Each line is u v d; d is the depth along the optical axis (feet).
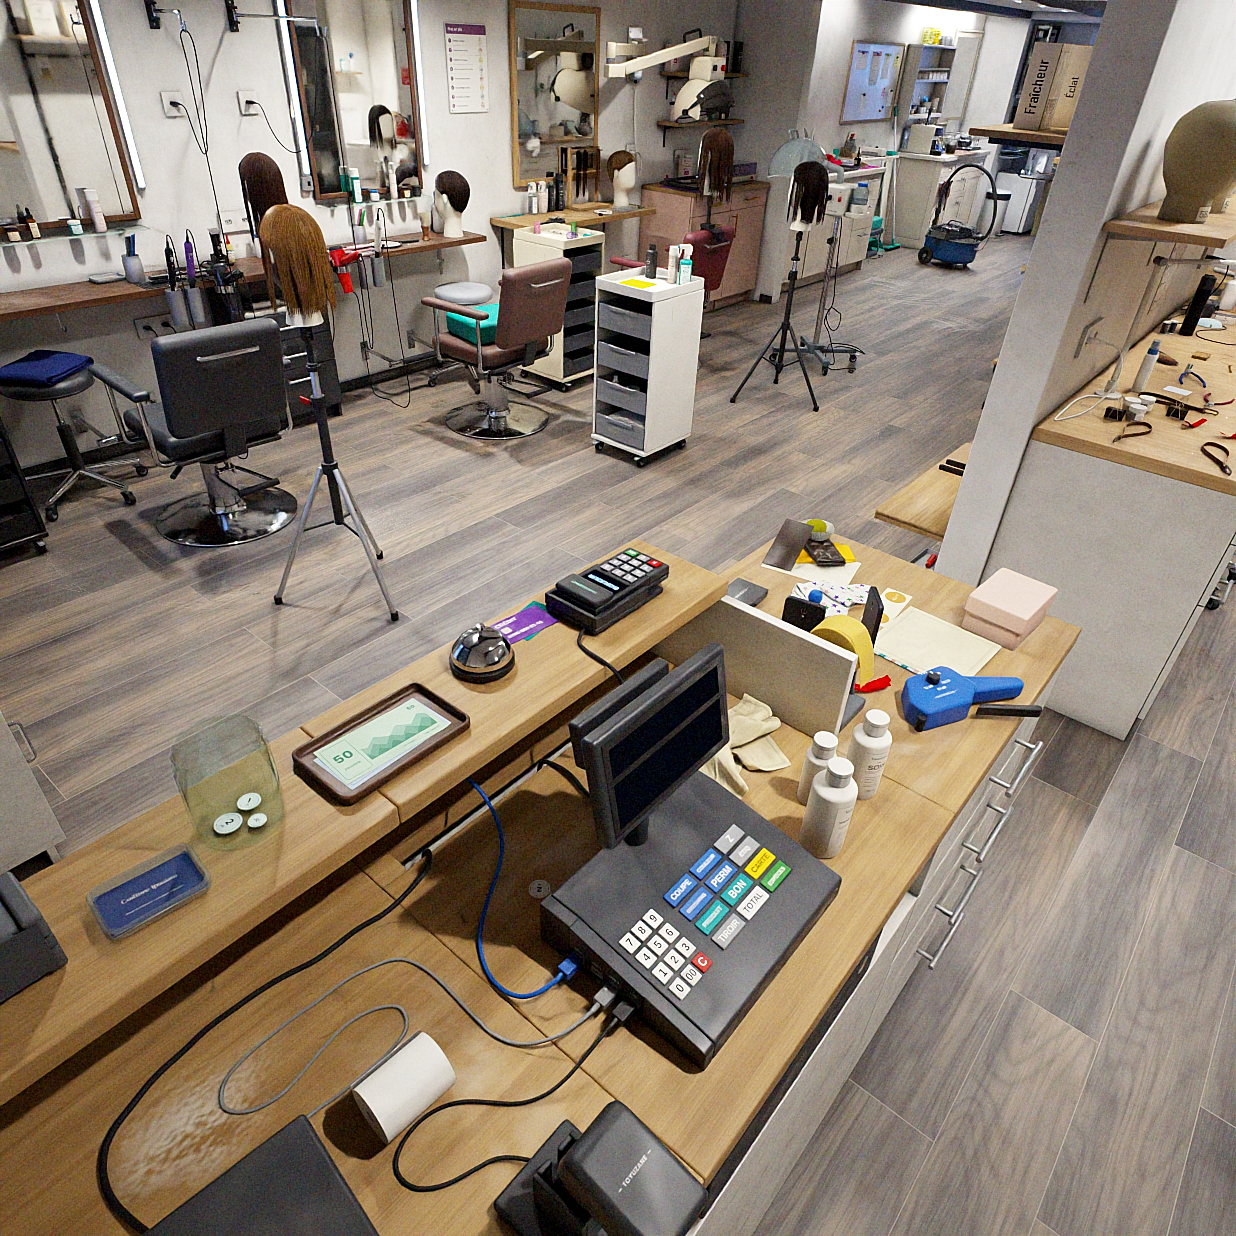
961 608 5.342
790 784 4.006
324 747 3.133
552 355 16.325
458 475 13.362
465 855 3.580
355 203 14.826
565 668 3.610
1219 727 9.052
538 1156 2.586
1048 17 29.457
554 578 10.958
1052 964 6.596
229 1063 2.827
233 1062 2.831
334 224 14.684
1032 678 4.771
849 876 3.575
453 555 11.328
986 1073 5.867
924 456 14.785
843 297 23.976
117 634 9.578
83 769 7.855
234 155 12.994
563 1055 2.897
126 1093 2.735
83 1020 2.266
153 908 2.535
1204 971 6.602
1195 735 8.927
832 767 3.431
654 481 13.486
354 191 14.465
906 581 5.586
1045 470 8.154
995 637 5.016
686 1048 2.866
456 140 15.867
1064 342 7.655
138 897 2.564
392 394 16.170
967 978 6.465
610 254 20.356
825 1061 4.038
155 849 2.738
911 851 3.701
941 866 4.581
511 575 10.974
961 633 5.090
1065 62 7.521
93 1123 2.657
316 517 12.034
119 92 11.465
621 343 13.811
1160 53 6.295
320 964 3.138
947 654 4.907
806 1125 4.605
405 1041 2.760
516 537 11.803
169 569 10.744
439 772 3.074
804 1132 4.681
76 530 11.449
